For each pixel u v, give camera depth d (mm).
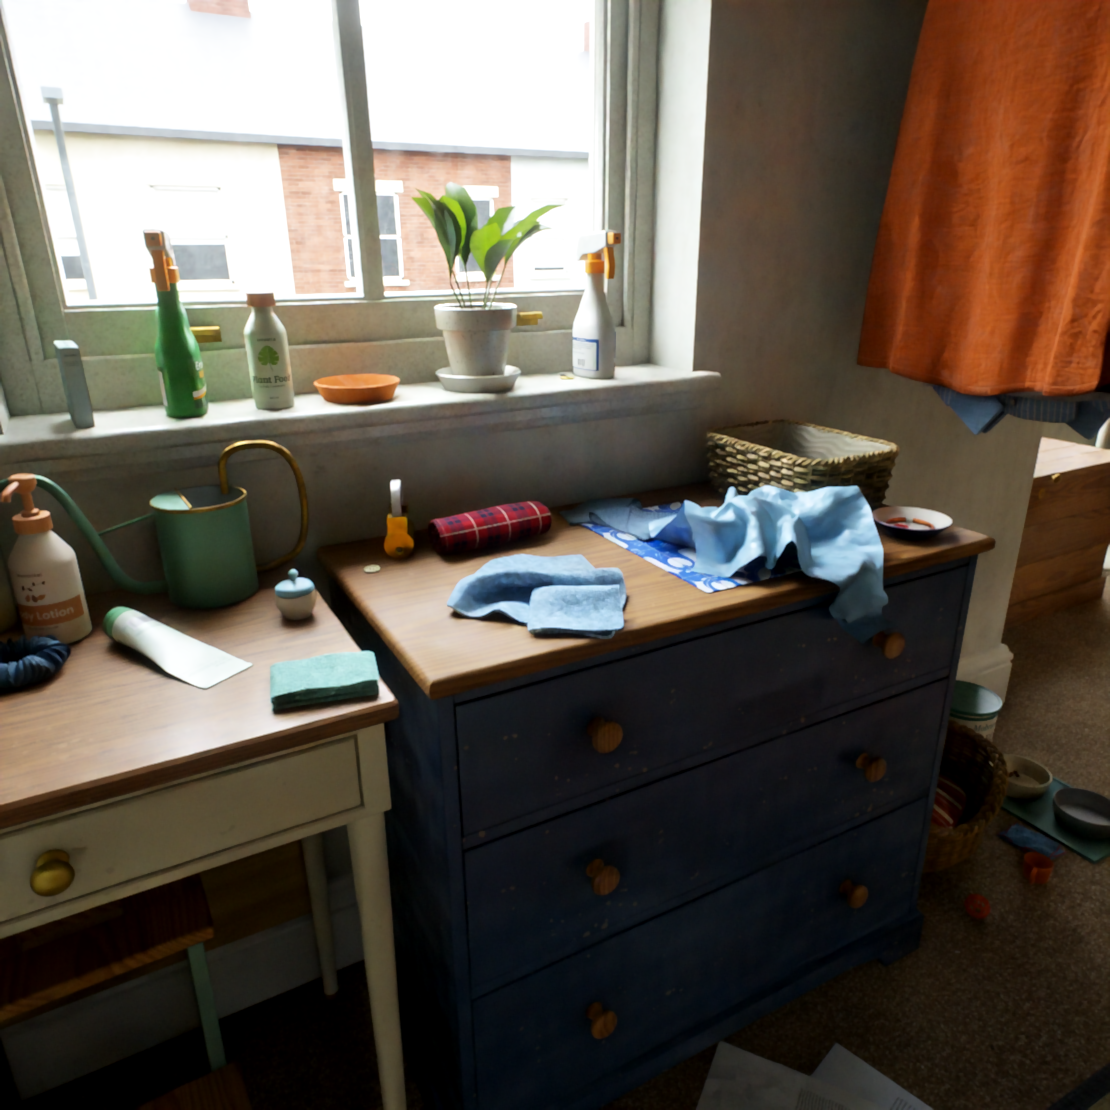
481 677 840
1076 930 1508
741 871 1175
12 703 804
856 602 1061
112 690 825
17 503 1011
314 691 794
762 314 1472
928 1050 1287
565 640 897
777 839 1191
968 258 1300
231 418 1074
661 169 1412
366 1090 1232
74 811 703
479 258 1183
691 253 1382
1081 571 2792
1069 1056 1280
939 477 1850
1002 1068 1261
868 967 1430
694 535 1094
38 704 802
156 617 986
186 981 1297
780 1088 1227
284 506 1166
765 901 1223
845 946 1369
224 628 956
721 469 1393
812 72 1369
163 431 1029
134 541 1087
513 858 955
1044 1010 1354
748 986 1268
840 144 1441
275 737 751
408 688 926
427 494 1266
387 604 991
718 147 1327
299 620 974
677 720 1017
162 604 1021
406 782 1009
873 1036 1309
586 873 1022
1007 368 1266
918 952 1460
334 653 855
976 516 1961
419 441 1231
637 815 1034
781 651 1072
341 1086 1238
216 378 1194
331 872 1391
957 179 1286
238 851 788
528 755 919
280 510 1165
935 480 1847
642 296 1492
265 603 1021
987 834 1747
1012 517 2032
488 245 1162
